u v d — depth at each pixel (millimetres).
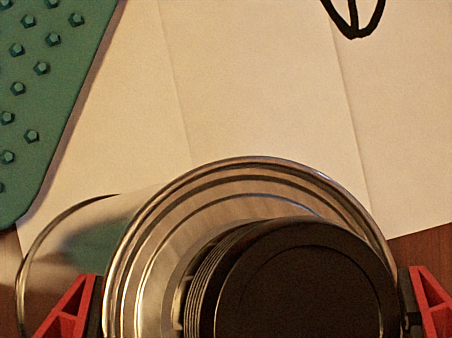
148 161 289
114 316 181
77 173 281
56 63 275
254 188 191
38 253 263
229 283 163
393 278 197
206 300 163
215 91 297
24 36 272
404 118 319
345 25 314
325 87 310
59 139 274
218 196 189
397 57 319
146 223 184
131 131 288
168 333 181
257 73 302
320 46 310
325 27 311
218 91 298
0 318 272
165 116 291
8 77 270
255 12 304
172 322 178
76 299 183
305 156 306
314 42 310
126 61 289
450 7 328
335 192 195
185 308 172
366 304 171
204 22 298
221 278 163
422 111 321
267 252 165
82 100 283
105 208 228
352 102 313
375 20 318
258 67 303
